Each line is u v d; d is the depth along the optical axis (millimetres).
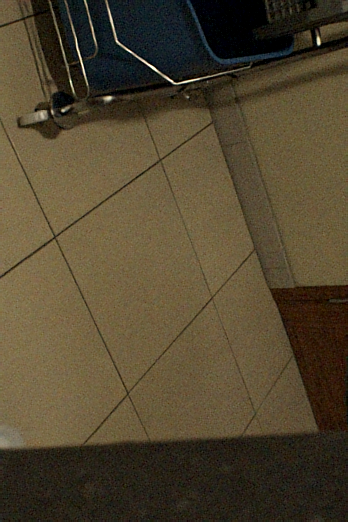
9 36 1211
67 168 1314
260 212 1817
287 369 2022
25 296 1213
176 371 1570
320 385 2056
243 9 1291
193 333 1634
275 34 1153
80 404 1312
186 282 1620
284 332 2017
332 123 1578
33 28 1259
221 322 1743
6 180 1190
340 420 2089
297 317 1959
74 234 1320
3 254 1177
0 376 1159
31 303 1223
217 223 1745
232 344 1776
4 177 1187
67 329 1293
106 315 1384
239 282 1820
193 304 1639
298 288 1894
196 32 1008
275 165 1726
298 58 1255
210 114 1738
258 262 1910
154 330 1511
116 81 1166
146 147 1519
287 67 1565
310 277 1857
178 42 1036
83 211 1345
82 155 1350
